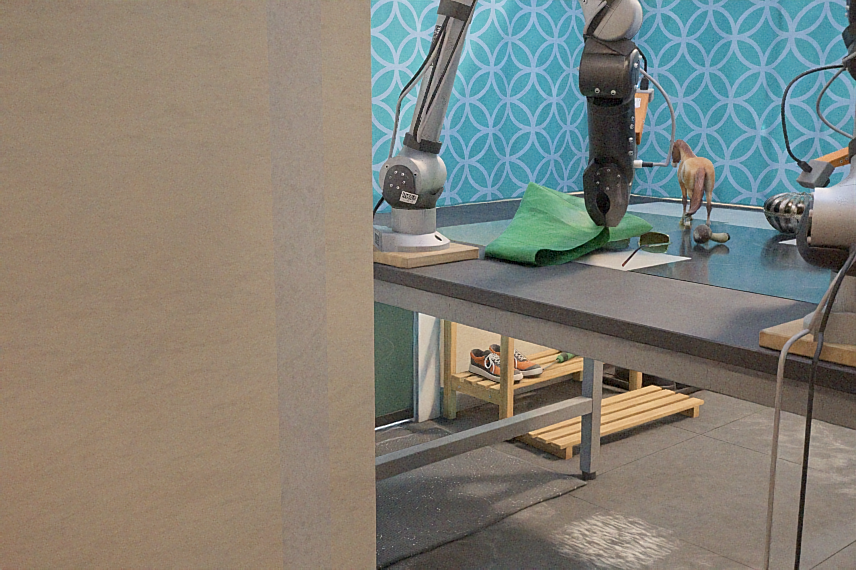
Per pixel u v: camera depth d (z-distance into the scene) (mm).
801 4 1944
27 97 631
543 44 2195
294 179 776
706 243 1574
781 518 2251
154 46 683
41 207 647
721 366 975
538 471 2506
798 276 1296
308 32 764
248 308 765
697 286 1233
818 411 901
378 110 1929
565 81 2265
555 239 1444
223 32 716
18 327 649
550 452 2650
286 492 817
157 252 707
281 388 797
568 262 1403
